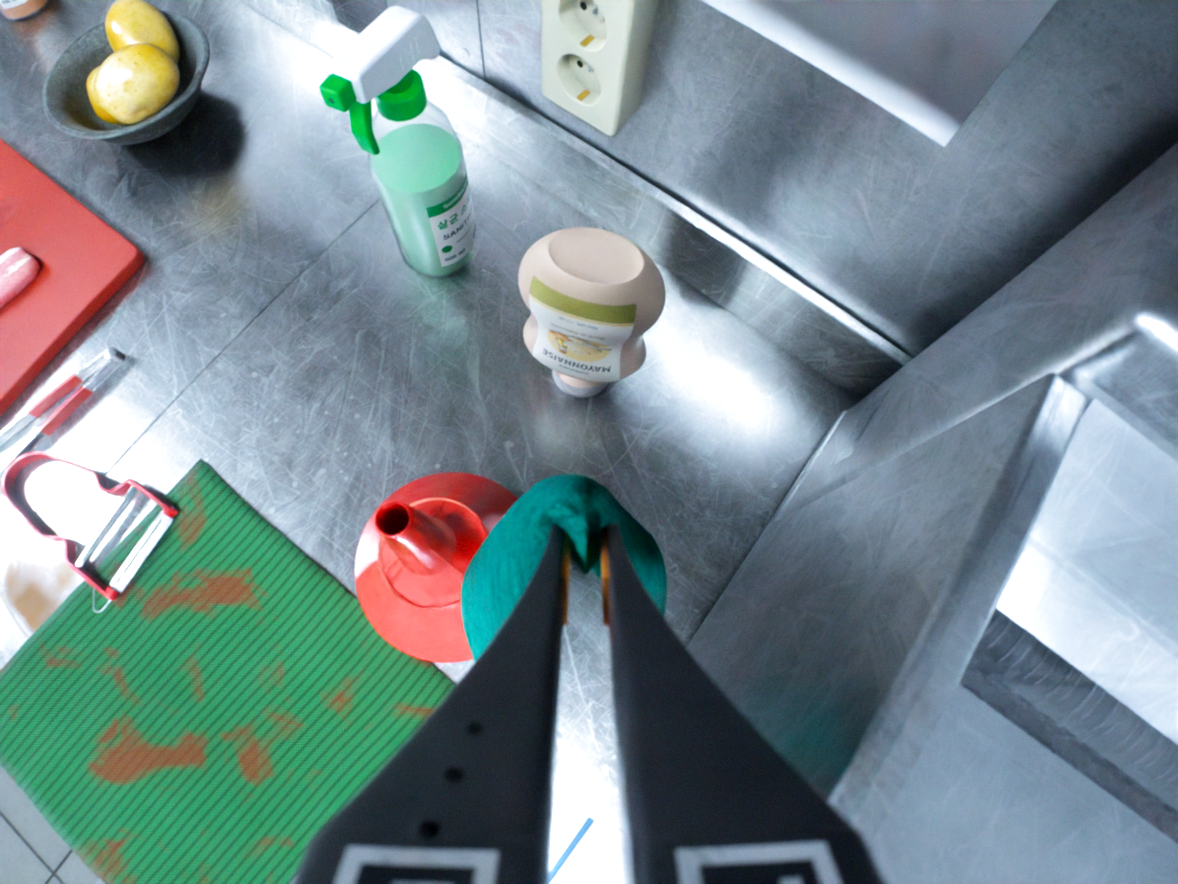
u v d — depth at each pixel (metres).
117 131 0.529
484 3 0.469
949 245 0.389
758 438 0.546
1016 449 0.198
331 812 0.431
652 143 0.487
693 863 0.067
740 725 0.090
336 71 0.346
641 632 0.115
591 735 0.464
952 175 0.349
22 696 0.433
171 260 0.558
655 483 0.527
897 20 0.295
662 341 0.567
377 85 0.364
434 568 0.373
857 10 0.303
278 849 0.419
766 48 0.359
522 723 0.091
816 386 0.565
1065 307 0.228
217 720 0.442
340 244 0.575
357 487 0.508
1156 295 0.176
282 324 0.546
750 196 0.468
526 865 0.068
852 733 0.175
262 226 0.575
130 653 0.451
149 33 0.546
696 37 0.383
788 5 0.324
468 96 0.559
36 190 0.556
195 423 0.513
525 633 0.114
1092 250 0.235
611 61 0.396
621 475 0.527
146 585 0.468
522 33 0.472
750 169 0.446
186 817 0.420
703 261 0.545
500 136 0.581
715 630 0.422
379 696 0.458
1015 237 0.353
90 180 0.580
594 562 0.155
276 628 0.467
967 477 0.218
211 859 0.413
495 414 0.535
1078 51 0.256
